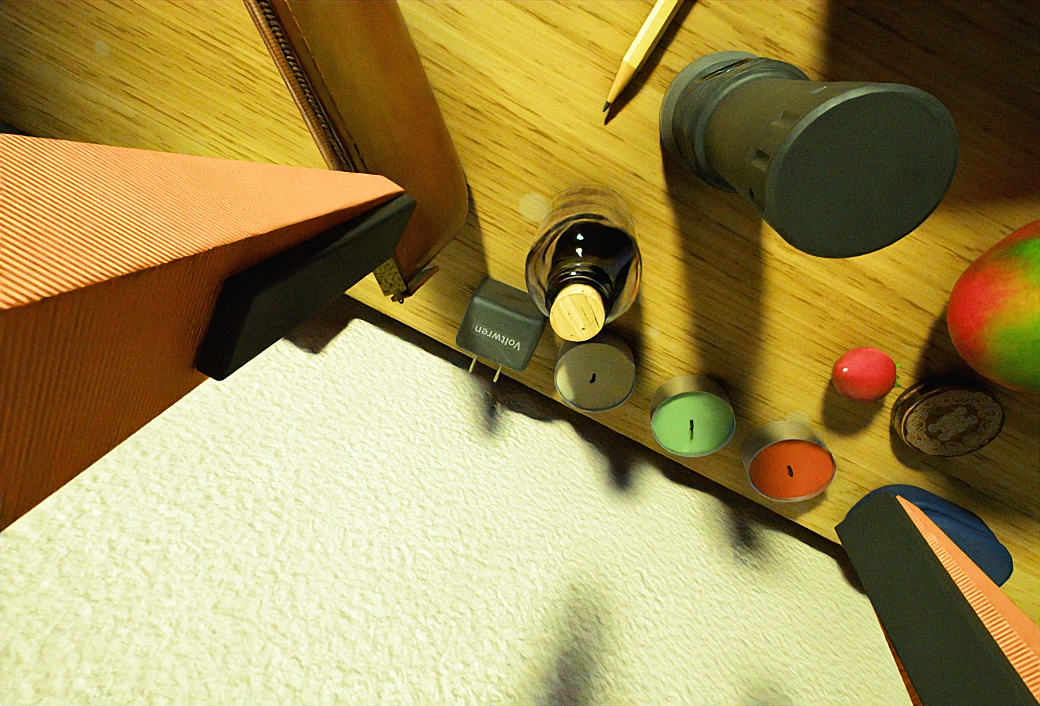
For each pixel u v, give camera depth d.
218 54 0.233
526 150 0.232
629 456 0.312
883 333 0.246
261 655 0.151
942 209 0.221
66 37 0.240
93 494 0.165
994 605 0.055
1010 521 0.279
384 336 0.296
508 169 0.236
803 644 0.254
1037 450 0.260
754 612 0.256
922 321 0.241
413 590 0.186
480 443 0.261
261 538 0.176
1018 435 0.258
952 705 0.051
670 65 0.211
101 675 0.134
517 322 0.236
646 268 0.247
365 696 0.155
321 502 0.196
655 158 0.226
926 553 0.061
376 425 0.239
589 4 0.206
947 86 0.203
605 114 0.222
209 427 0.201
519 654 0.185
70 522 0.157
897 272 0.233
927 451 0.256
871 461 0.275
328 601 0.170
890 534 0.065
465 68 0.221
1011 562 0.260
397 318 0.277
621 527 0.260
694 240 0.239
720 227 0.235
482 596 0.196
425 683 0.164
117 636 0.141
